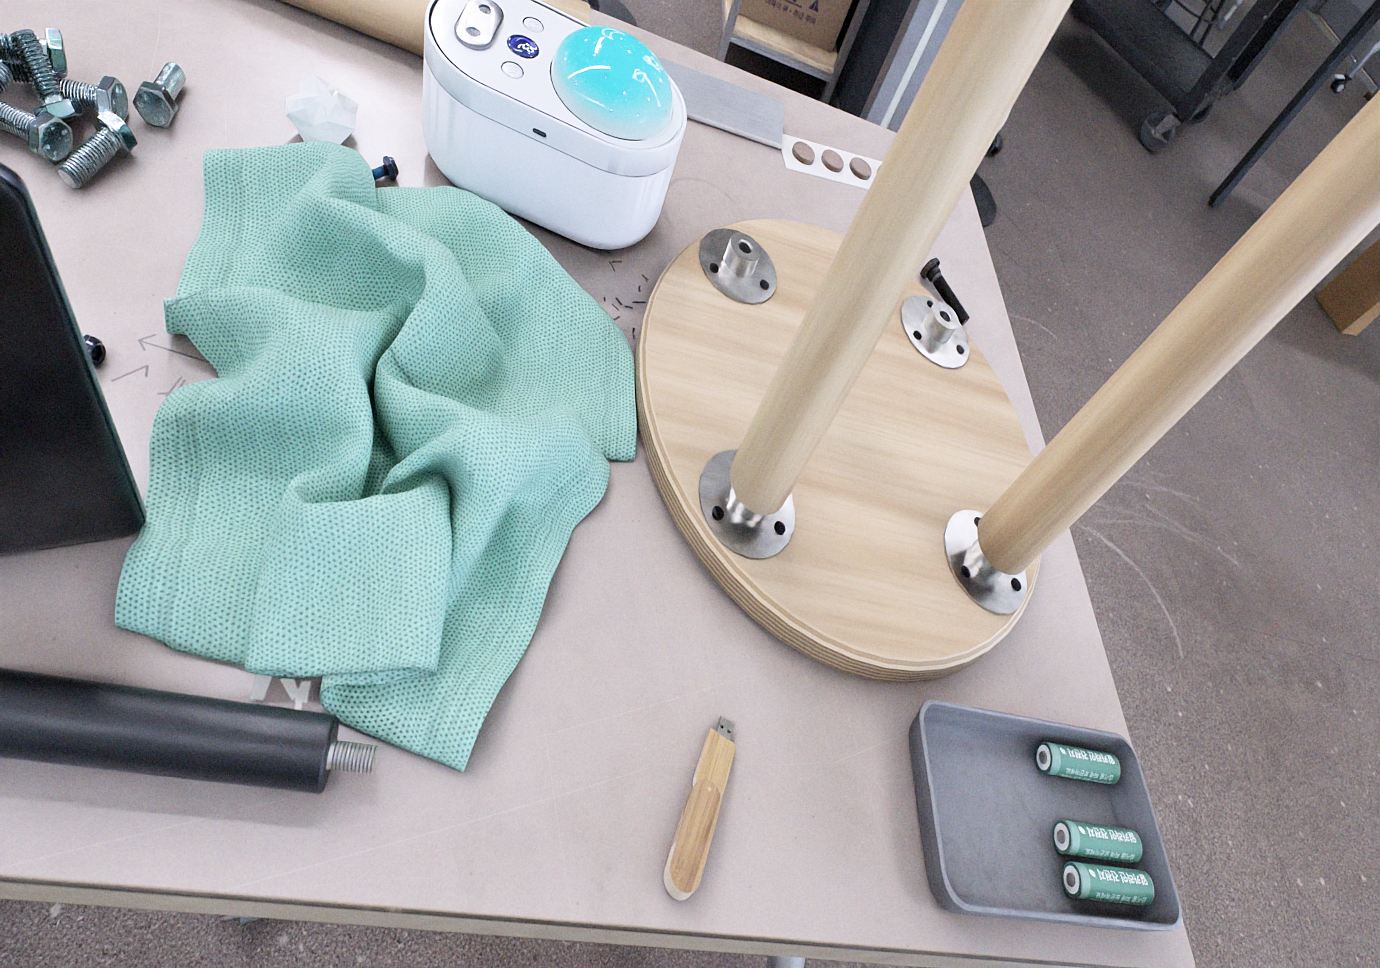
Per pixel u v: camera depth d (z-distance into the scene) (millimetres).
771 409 367
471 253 460
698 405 454
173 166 436
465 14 467
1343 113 4197
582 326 461
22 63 419
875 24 1956
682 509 420
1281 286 307
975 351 579
